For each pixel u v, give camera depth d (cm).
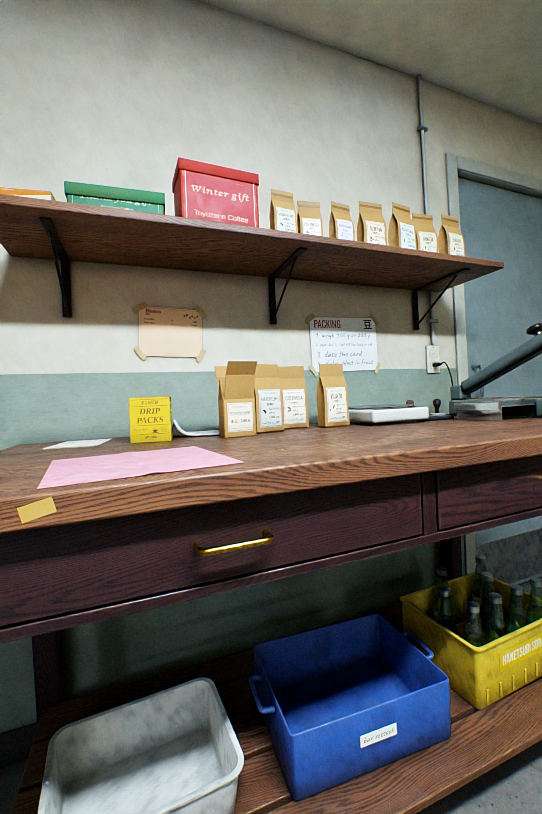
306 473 51.6
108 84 112.6
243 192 101.0
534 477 73.9
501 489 70.3
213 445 78.2
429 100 160.5
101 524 44.9
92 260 107.9
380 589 145.7
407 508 62.0
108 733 80.1
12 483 45.9
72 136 108.7
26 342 103.6
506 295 180.0
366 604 143.2
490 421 106.7
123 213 84.5
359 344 143.8
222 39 126.3
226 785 65.8
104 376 110.7
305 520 55.0
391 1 126.1
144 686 102.2
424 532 63.5
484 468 68.7
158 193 89.5
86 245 97.7
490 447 65.0
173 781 75.1
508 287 180.7
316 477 52.2
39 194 83.5
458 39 140.9
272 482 49.7
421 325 156.0
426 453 59.6
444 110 163.6
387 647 105.1
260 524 52.4
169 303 118.2
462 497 66.6
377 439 75.5
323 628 103.5
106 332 111.2
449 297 162.2
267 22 131.7
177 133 120.1
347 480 54.0
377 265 123.1
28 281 104.0
